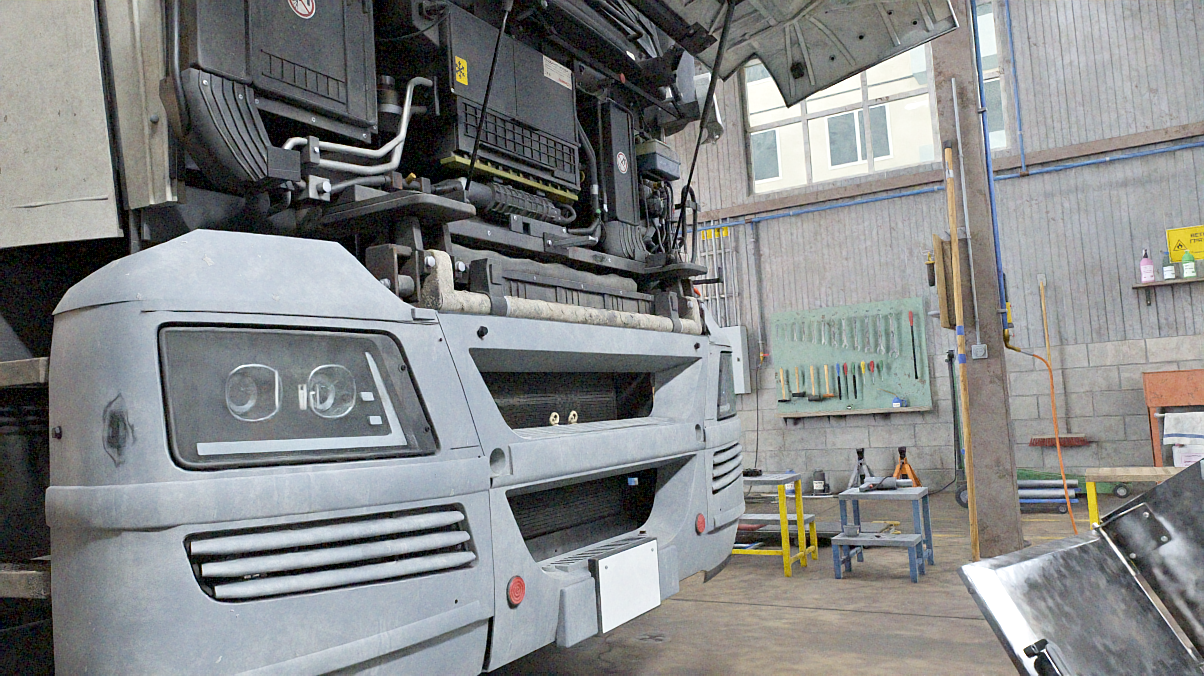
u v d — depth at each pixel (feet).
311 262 5.181
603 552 7.367
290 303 4.882
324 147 5.752
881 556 15.832
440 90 6.904
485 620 5.851
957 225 15.396
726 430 9.649
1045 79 23.640
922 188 25.172
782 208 27.204
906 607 12.062
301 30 5.658
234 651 4.473
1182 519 6.013
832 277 26.441
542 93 8.013
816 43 10.240
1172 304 21.970
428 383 5.525
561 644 6.537
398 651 5.216
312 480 4.811
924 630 10.874
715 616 12.226
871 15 9.925
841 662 9.801
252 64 5.269
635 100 10.598
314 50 5.739
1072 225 23.186
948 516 20.108
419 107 6.846
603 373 8.916
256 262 4.929
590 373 8.693
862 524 17.542
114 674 4.319
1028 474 22.435
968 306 15.253
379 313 5.301
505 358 6.451
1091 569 5.791
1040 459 23.359
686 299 9.256
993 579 5.268
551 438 6.611
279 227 6.154
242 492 4.547
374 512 5.106
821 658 9.994
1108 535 6.305
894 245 25.540
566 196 8.200
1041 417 23.383
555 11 8.001
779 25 9.764
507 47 7.590
